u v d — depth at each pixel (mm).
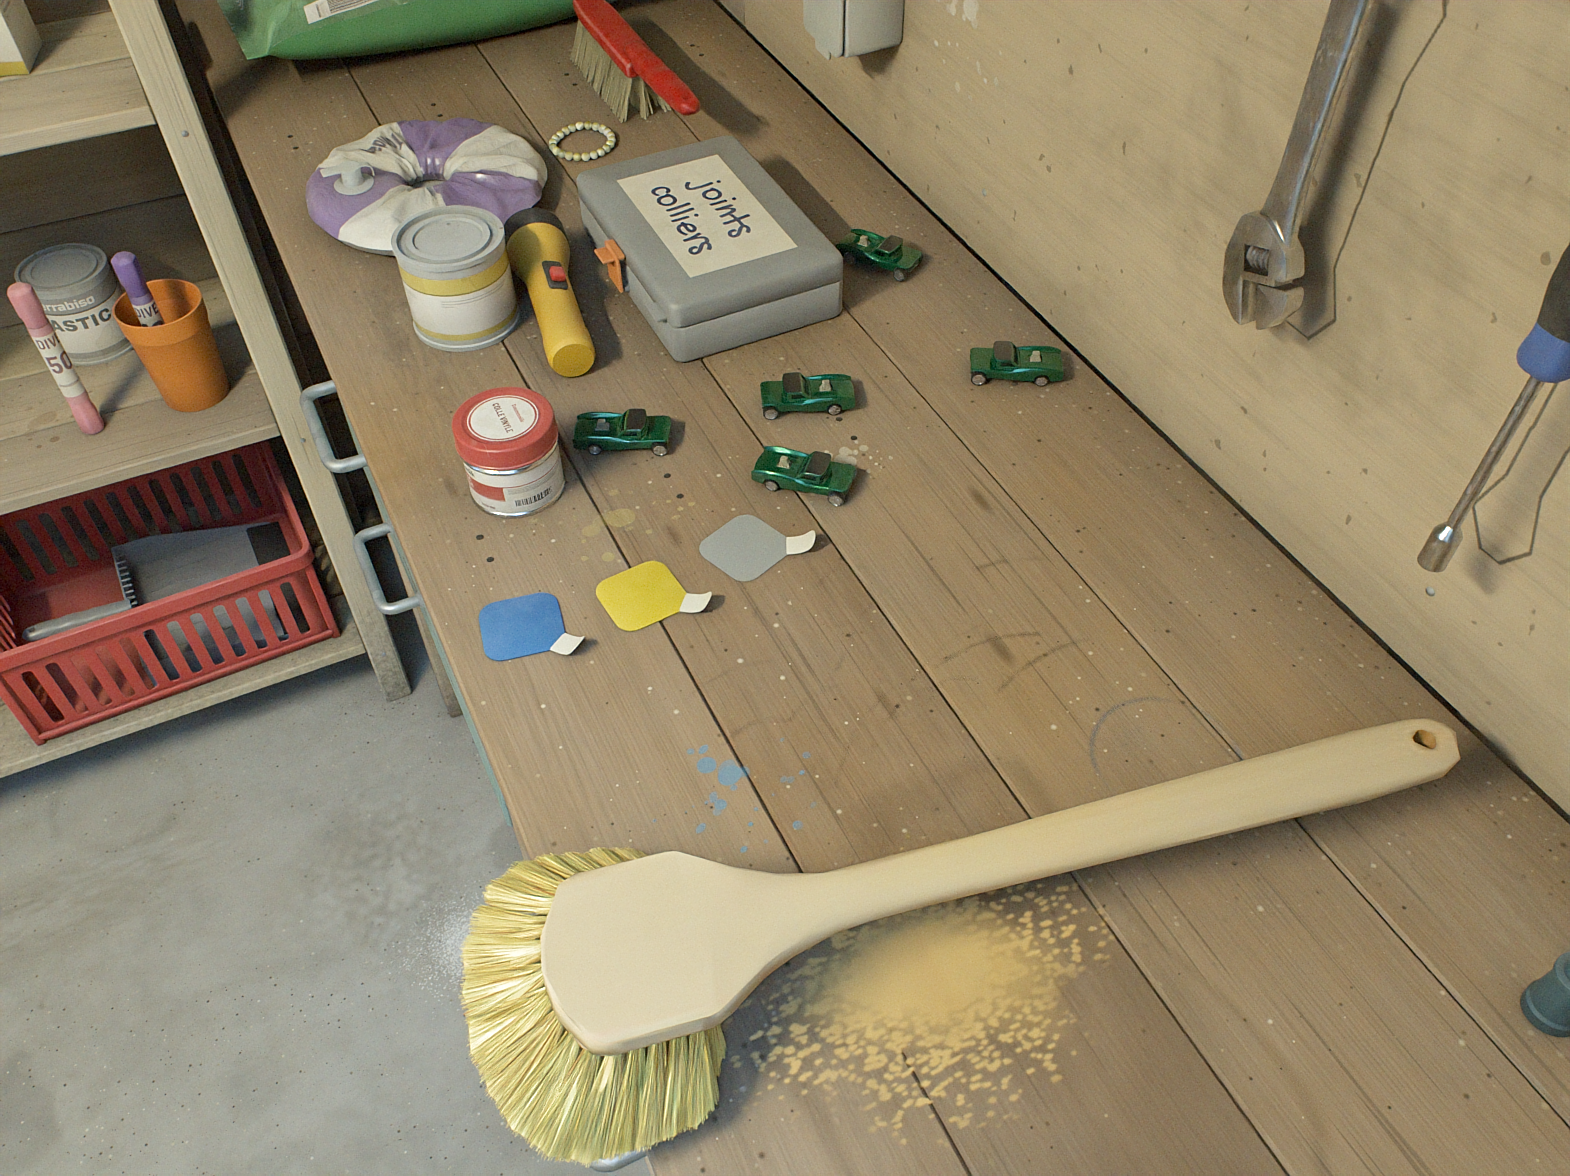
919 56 1120
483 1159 1481
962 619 862
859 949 705
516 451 887
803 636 854
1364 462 805
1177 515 924
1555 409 674
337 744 1865
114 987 1627
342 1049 1568
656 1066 620
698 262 1043
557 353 1012
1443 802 764
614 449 971
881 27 1118
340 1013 1598
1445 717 804
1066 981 693
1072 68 936
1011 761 786
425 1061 1557
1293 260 751
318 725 1888
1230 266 790
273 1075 1549
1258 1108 648
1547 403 677
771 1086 656
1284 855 742
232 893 1710
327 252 1156
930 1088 656
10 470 1480
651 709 816
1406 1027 675
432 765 1838
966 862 672
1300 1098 651
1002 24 996
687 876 664
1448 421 737
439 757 1847
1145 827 687
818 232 1070
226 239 1358
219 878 1725
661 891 657
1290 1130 641
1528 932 709
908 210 1191
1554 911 718
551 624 862
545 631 858
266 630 1759
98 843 1764
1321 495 849
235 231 1357
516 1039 630
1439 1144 637
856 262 1137
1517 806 762
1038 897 726
